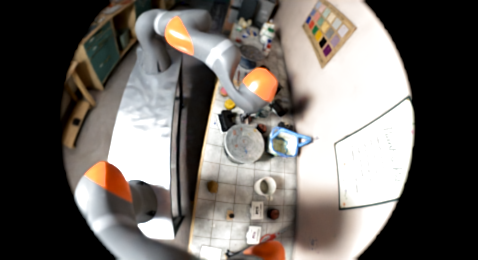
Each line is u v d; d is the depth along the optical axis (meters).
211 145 0.844
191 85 2.079
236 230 0.670
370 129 0.446
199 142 1.758
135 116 0.798
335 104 0.690
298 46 1.175
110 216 0.183
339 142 0.611
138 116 0.804
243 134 0.787
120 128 0.737
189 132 1.776
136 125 0.778
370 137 0.441
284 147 0.960
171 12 0.543
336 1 0.648
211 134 0.872
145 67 0.915
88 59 1.112
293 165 0.926
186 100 1.952
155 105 0.867
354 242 0.349
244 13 1.692
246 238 0.660
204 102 2.013
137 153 0.715
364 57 0.495
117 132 0.721
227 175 0.794
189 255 0.128
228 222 0.681
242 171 0.825
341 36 0.630
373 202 0.346
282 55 1.465
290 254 0.655
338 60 0.683
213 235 0.631
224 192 0.749
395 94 0.339
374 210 0.333
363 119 0.497
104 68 1.506
